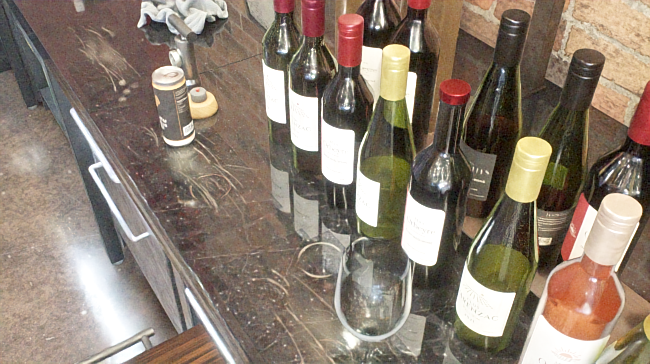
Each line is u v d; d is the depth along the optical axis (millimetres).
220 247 923
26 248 2368
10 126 2935
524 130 1130
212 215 972
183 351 792
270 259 905
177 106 1035
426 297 854
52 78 1766
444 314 833
